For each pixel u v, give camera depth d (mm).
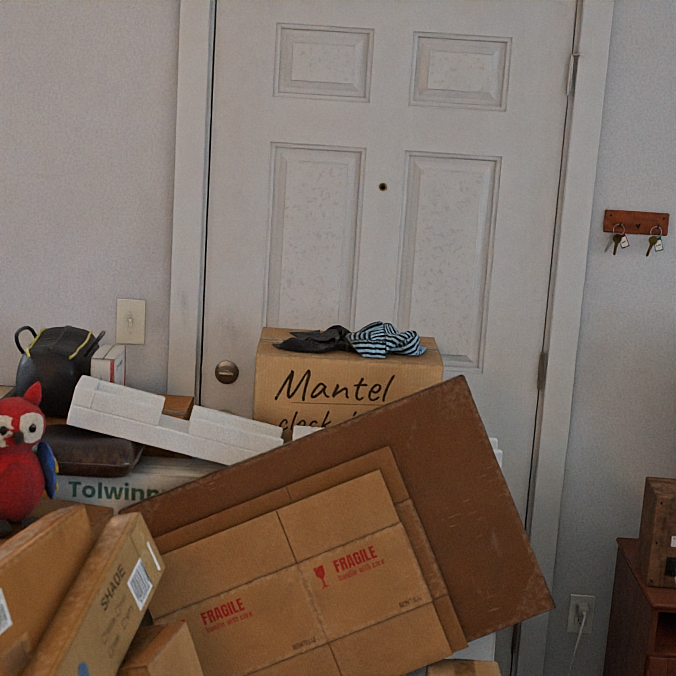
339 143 3321
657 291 3388
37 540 2407
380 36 3261
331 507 2892
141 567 2619
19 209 3370
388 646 2893
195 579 2893
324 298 3411
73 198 3361
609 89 3277
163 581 2893
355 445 2909
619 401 3454
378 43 3264
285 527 2893
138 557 2617
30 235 3384
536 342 3425
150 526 2910
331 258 3388
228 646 2893
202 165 3316
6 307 3427
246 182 3346
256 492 2910
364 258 3384
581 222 3331
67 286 3412
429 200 3350
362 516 2892
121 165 3340
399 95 3292
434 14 3247
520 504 3524
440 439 2909
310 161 3338
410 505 2901
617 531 3534
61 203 3365
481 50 3272
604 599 3578
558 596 3579
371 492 2892
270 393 3076
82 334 3255
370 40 3268
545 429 3453
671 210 3341
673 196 3333
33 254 3395
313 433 2912
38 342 3184
